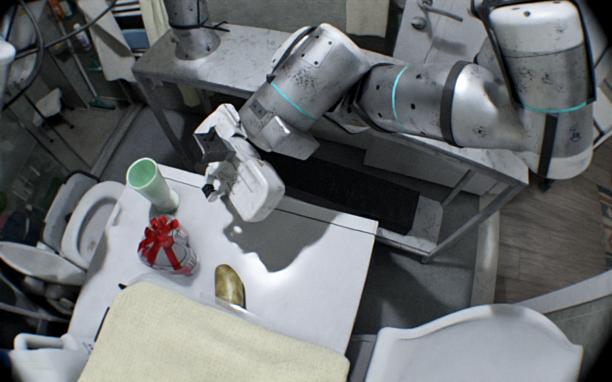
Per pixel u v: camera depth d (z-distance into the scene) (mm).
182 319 340
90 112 1944
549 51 165
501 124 266
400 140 751
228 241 631
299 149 448
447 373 585
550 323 515
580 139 195
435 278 1407
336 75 390
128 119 1870
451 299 1352
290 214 657
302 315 561
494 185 1537
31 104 1064
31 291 584
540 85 191
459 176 1511
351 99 443
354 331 1310
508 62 213
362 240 628
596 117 1165
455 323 554
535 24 158
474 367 585
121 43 1302
